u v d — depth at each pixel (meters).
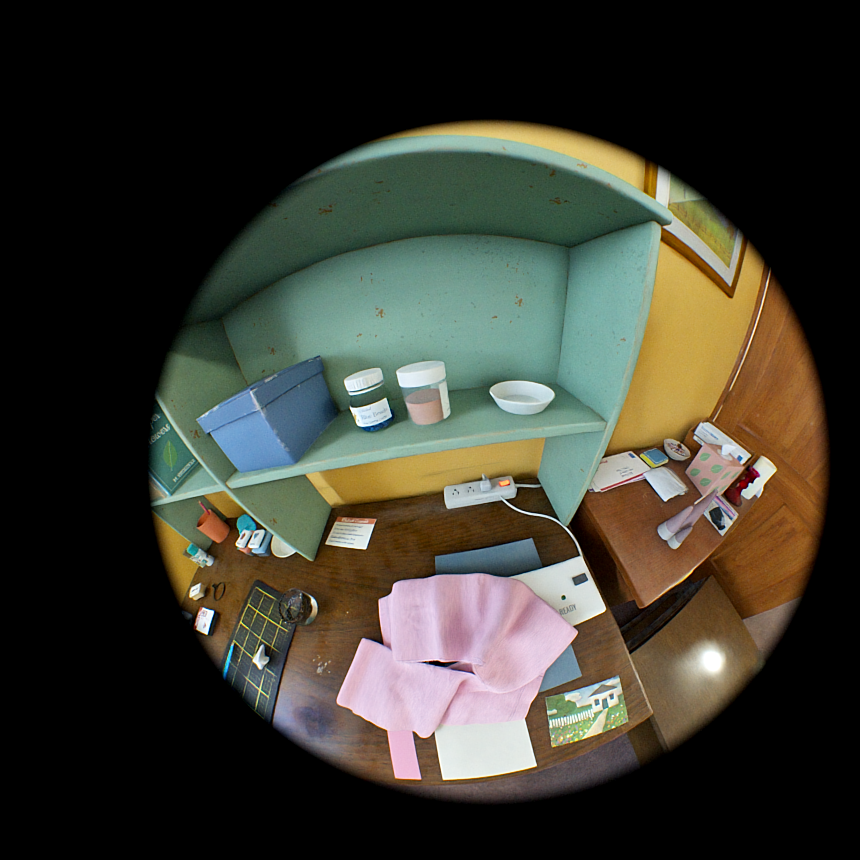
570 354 0.283
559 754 0.093
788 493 0.273
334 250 0.123
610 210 0.079
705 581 0.459
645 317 0.140
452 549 0.381
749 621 0.408
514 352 0.298
